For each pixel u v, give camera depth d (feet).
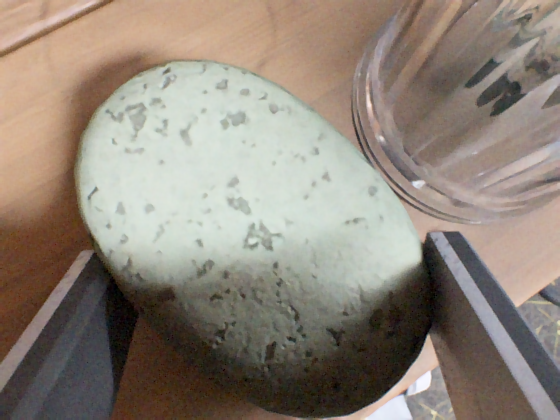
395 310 0.288
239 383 0.279
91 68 0.434
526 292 0.435
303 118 0.307
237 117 0.300
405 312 0.290
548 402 0.197
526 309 3.462
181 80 0.303
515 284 0.435
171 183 0.289
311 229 0.291
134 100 0.298
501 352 0.223
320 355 0.279
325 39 0.460
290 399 0.278
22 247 0.402
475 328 0.251
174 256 0.281
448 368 0.299
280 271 0.285
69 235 0.407
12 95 0.424
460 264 0.289
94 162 0.290
